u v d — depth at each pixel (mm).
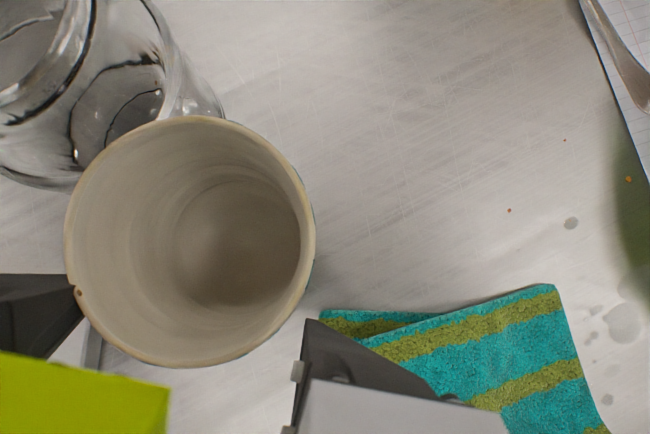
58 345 118
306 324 137
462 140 224
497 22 230
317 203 222
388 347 194
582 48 228
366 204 222
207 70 230
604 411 210
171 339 134
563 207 220
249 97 228
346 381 89
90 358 206
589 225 219
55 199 224
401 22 231
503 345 204
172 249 190
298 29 231
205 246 206
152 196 158
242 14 233
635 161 222
